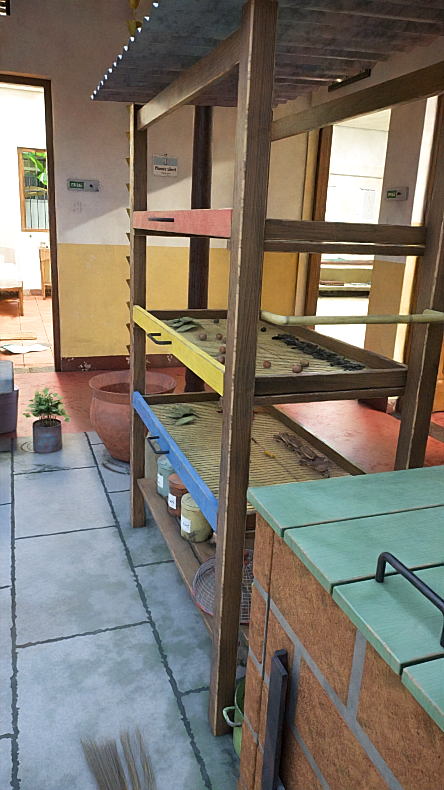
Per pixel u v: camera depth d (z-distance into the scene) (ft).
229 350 3.692
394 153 11.961
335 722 2.442
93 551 6.925
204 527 5.848
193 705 4.777
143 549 7.015
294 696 2.839
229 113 14.511
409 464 4.365
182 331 6.068
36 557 6.752
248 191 3.360
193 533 5.848
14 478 8.755
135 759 4.275
